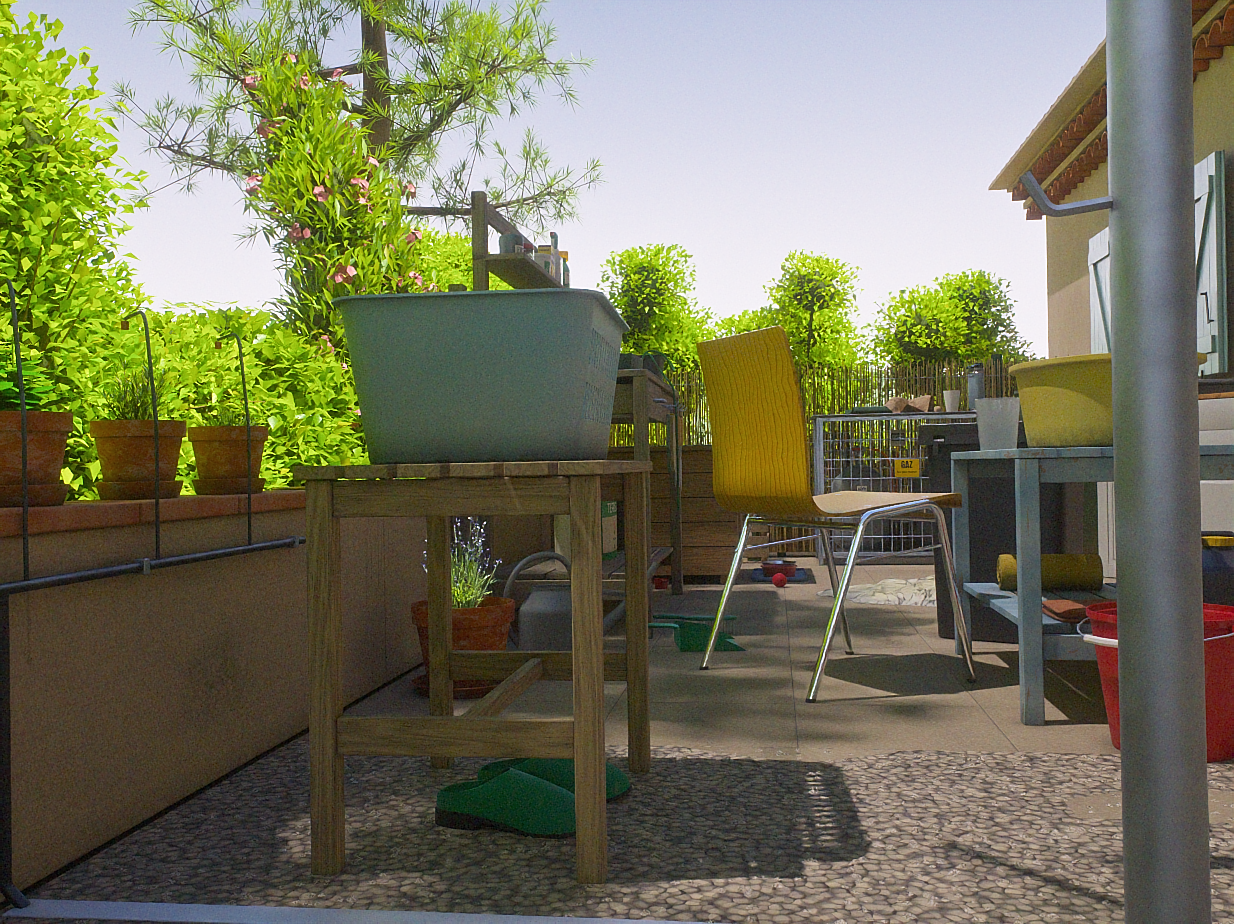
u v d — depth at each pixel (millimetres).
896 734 2274
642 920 1360
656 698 2664
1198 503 703
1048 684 2751
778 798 1855
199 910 1421
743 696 2668
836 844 1629
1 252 2312
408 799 1889
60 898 1477
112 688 1723
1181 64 699
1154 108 699
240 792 1948
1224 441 4635
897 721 2387
